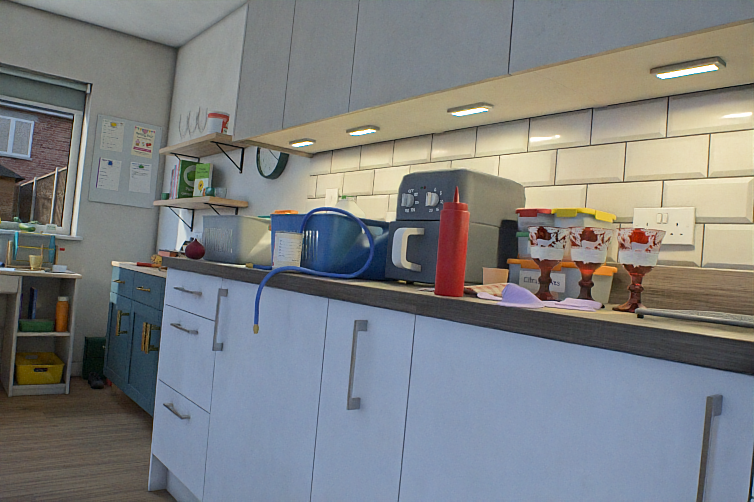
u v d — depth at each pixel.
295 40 2.038
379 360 1.198
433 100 1.602
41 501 2.007
